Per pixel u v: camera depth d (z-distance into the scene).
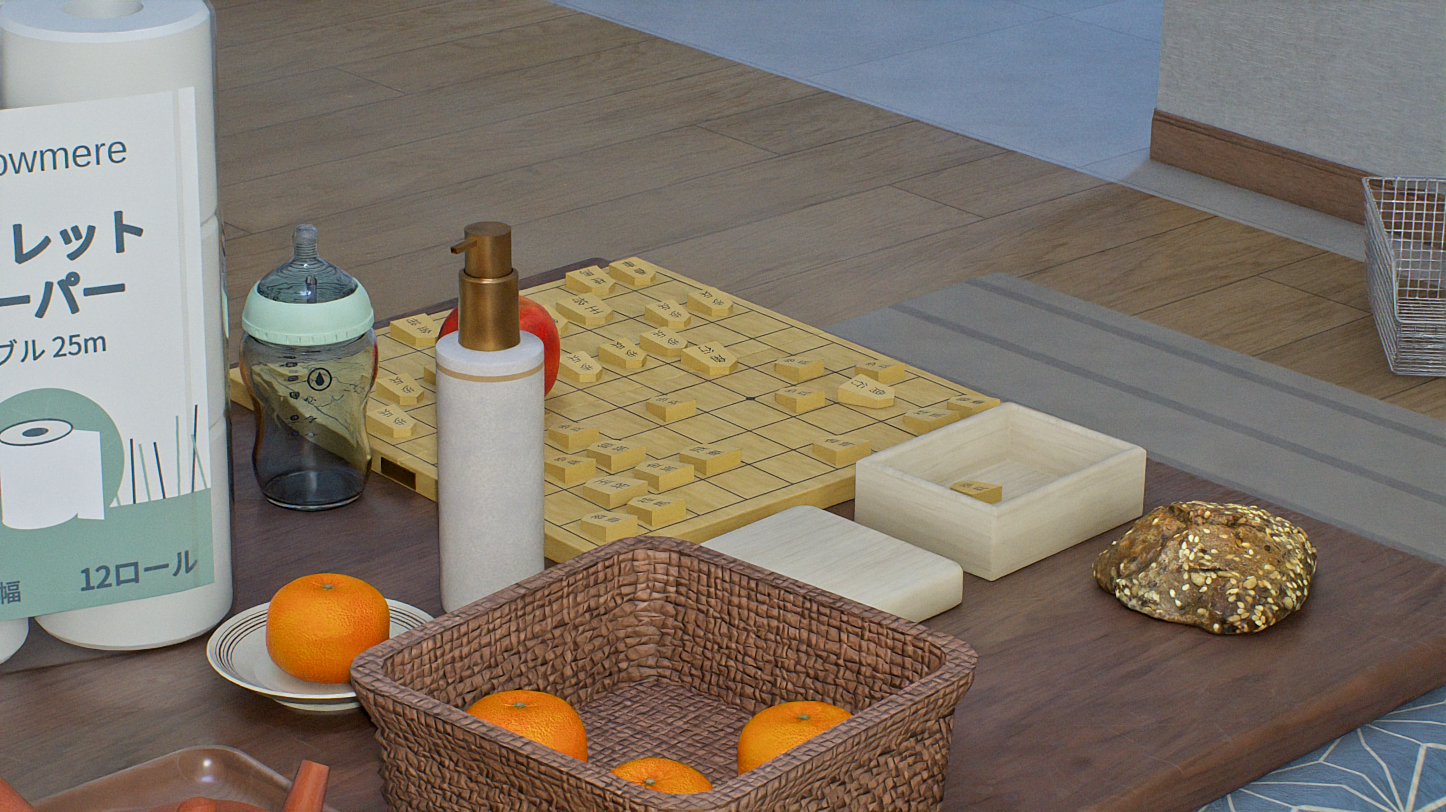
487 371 1.802
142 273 1.739
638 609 1.772
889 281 3.581
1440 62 3.649
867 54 4.352
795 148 3.992
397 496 2.010
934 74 4.275
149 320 1.749
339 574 1.786
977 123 4.090
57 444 1.752
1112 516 1.978
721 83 4.227
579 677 1.753
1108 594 1.900
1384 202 3.738
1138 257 3.660
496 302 1.802
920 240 3.701
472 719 1.585
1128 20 4.515
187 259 1.750
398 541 1.952
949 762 1.716
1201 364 3.364
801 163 3.940
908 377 2.153
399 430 2.051
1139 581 1.875
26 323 1.724
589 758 1.706
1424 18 3.651
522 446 1.824
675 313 2.233
